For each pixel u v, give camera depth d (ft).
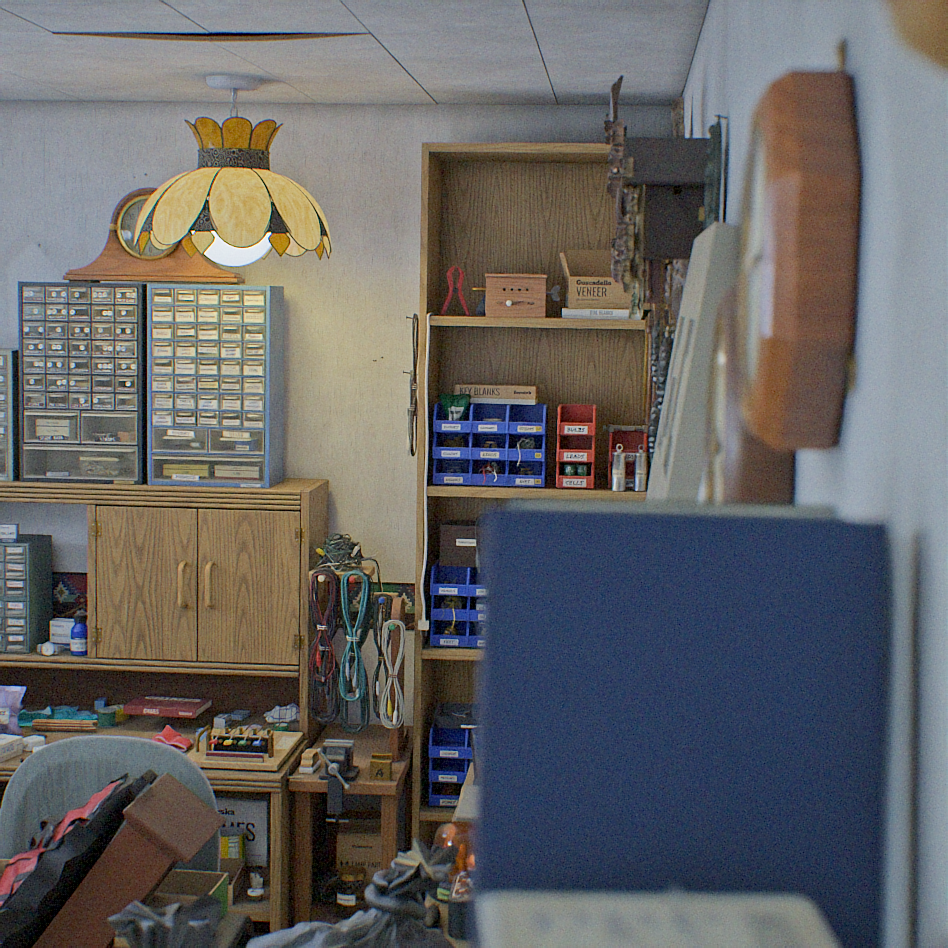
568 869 2.350
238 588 13.862
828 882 2.320
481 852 2.363
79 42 10.918
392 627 13.227
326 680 13.725
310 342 14.602
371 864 13.930
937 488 2.278
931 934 2.238
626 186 7.826
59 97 14.280
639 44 10.770
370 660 14.832
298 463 14.715
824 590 2.358
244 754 13.000
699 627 2.367
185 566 13.882
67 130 14.603
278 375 14.111
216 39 10.577
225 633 13.908
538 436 13.957
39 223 14.704
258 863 14.061
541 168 14.156
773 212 3.072
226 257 12.704
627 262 7.837
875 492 2.825
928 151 2.413
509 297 13.392
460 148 13.245
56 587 15.011
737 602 2.366
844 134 3.098
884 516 2.723
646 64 11.678
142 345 13.838
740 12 6.611
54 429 14.040
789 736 2.343
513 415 13.969
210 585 13.879
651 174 7.804
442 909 9.858
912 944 2.375
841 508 3.248
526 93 13.435
